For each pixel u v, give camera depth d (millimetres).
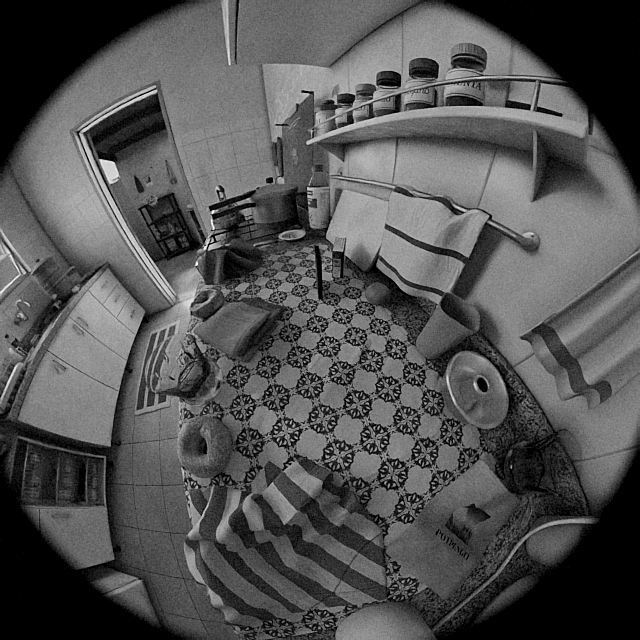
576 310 65
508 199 110
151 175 1701
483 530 63
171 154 1626
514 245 128
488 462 123
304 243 540
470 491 95
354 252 427
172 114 501
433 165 182
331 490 130
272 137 903
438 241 185
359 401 212
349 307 329
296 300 349
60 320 464
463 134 99
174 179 1959
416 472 142
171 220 2478
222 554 71
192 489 125
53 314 526
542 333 111
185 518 474
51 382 326
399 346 264
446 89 58
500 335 181
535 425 109
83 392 546
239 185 1160
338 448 174
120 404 908
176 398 1005
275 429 192
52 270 437
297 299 351
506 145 71
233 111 674
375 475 148
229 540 76
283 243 552
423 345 232
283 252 501
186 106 502
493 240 154
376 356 255
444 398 184
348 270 414
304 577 64
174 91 368
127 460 625
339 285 376
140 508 426
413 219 210
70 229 572
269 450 175
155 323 1552
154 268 1455
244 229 802
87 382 605
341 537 99
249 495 122
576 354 64
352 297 347
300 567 73
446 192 189
